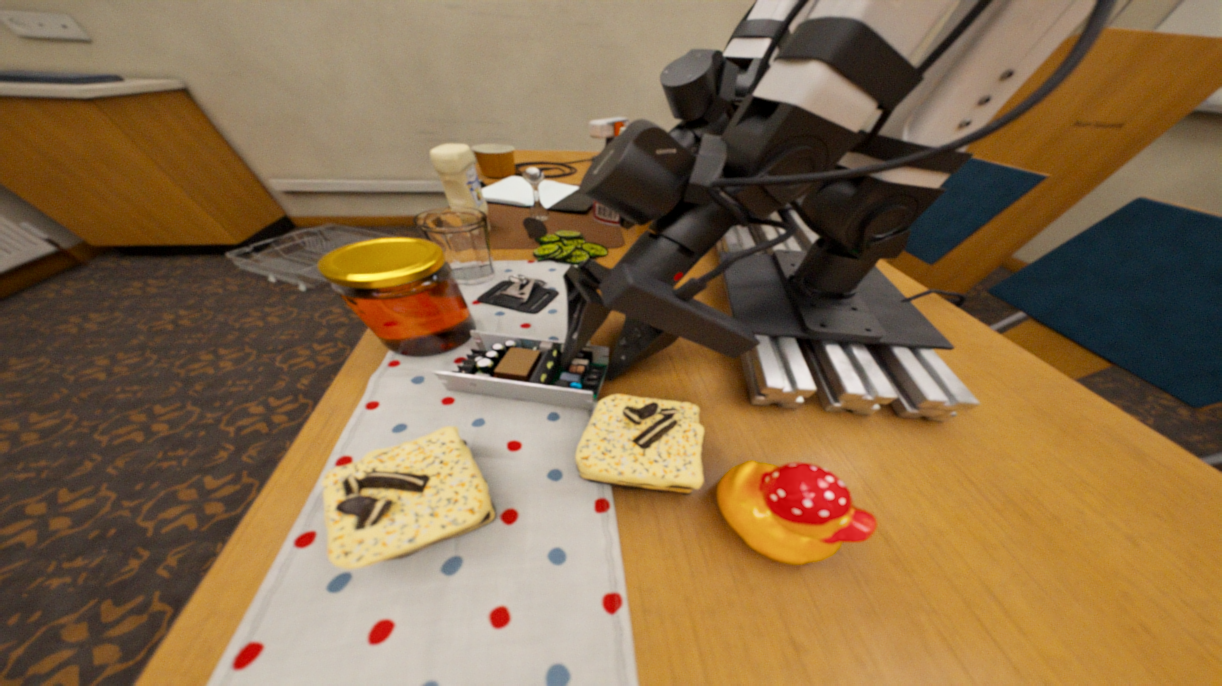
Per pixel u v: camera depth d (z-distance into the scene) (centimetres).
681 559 20.9
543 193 71.1
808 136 21.4
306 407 106.3
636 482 21.4
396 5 137.6
